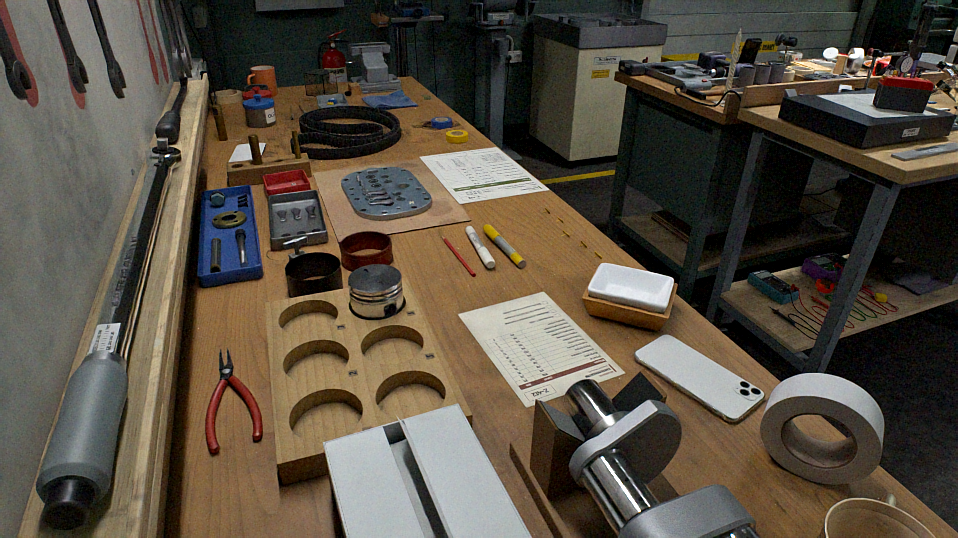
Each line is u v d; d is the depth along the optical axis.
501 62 3.654
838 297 1.678
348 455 0.531
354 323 0.767
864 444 0.535
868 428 0.527
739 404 0.675
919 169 1.399
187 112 1.000
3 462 0.300
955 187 1.806
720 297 2.170
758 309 2.068
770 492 0.577
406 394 0.683
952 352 2.160
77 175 0.509
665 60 4.009
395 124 1.548
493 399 0.694
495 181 1.281
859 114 1.564
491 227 1.045
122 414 0.377
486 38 3.626
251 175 1.245
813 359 1.804
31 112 0.426
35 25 0.461
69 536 0.298
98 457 0.310
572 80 3.514
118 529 0.303
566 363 0.751
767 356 2.144
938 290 2.184
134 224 0.558
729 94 1.890
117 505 0.316
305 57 3.482
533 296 0.886
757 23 4.381
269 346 0.723
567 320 0.833
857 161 1.503
